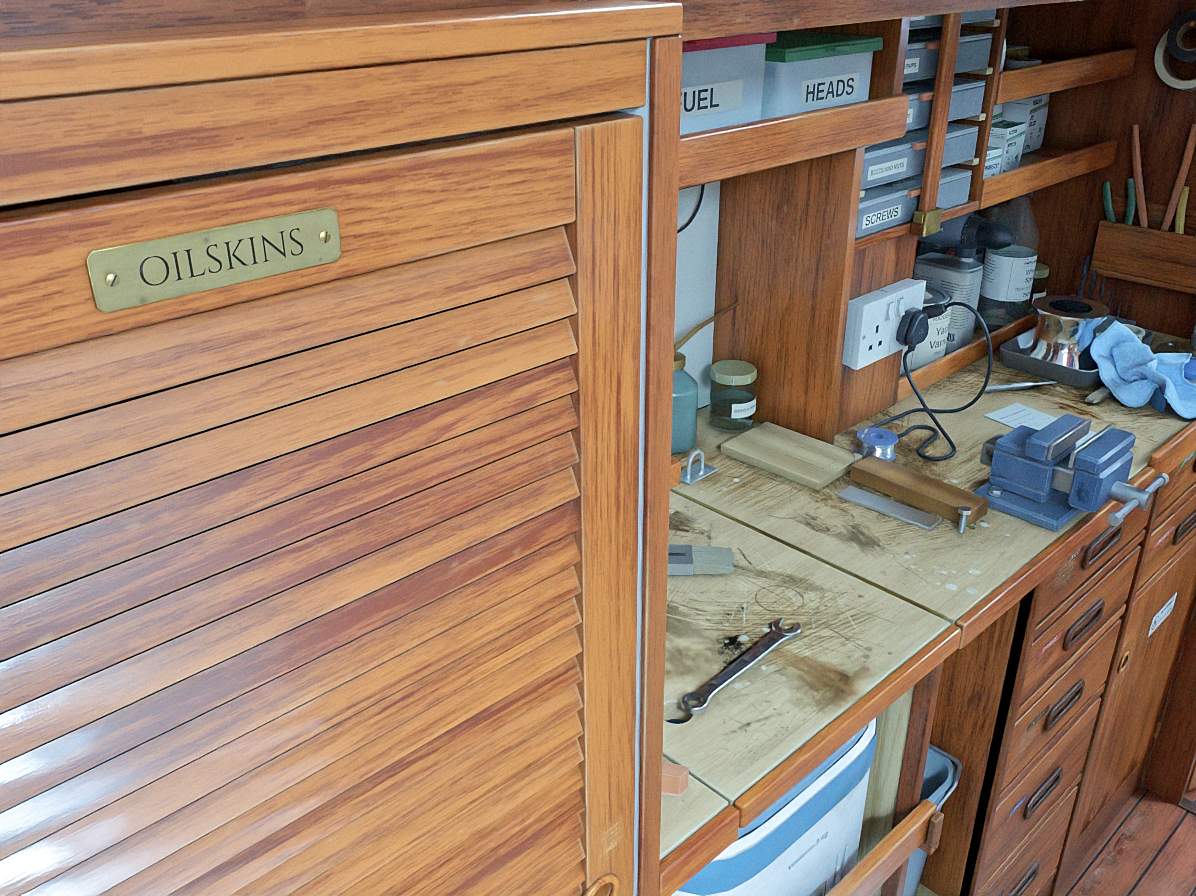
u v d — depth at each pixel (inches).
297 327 16.51
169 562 16.30
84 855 16.74
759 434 54.46
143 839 17.62
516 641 22.66
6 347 13.45
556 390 20.92
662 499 23.96
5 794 15.53
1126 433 46.52
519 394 20.35
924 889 58.41
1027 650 49.21
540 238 19.70
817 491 49.87
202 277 14.90
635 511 23.78
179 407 15.60
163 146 14.00
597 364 21.33
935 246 66.93
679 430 52.83
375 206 16.57
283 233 15.55
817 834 40.22
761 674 37.62
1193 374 58.57
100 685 16.16
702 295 55.57
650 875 29.16
